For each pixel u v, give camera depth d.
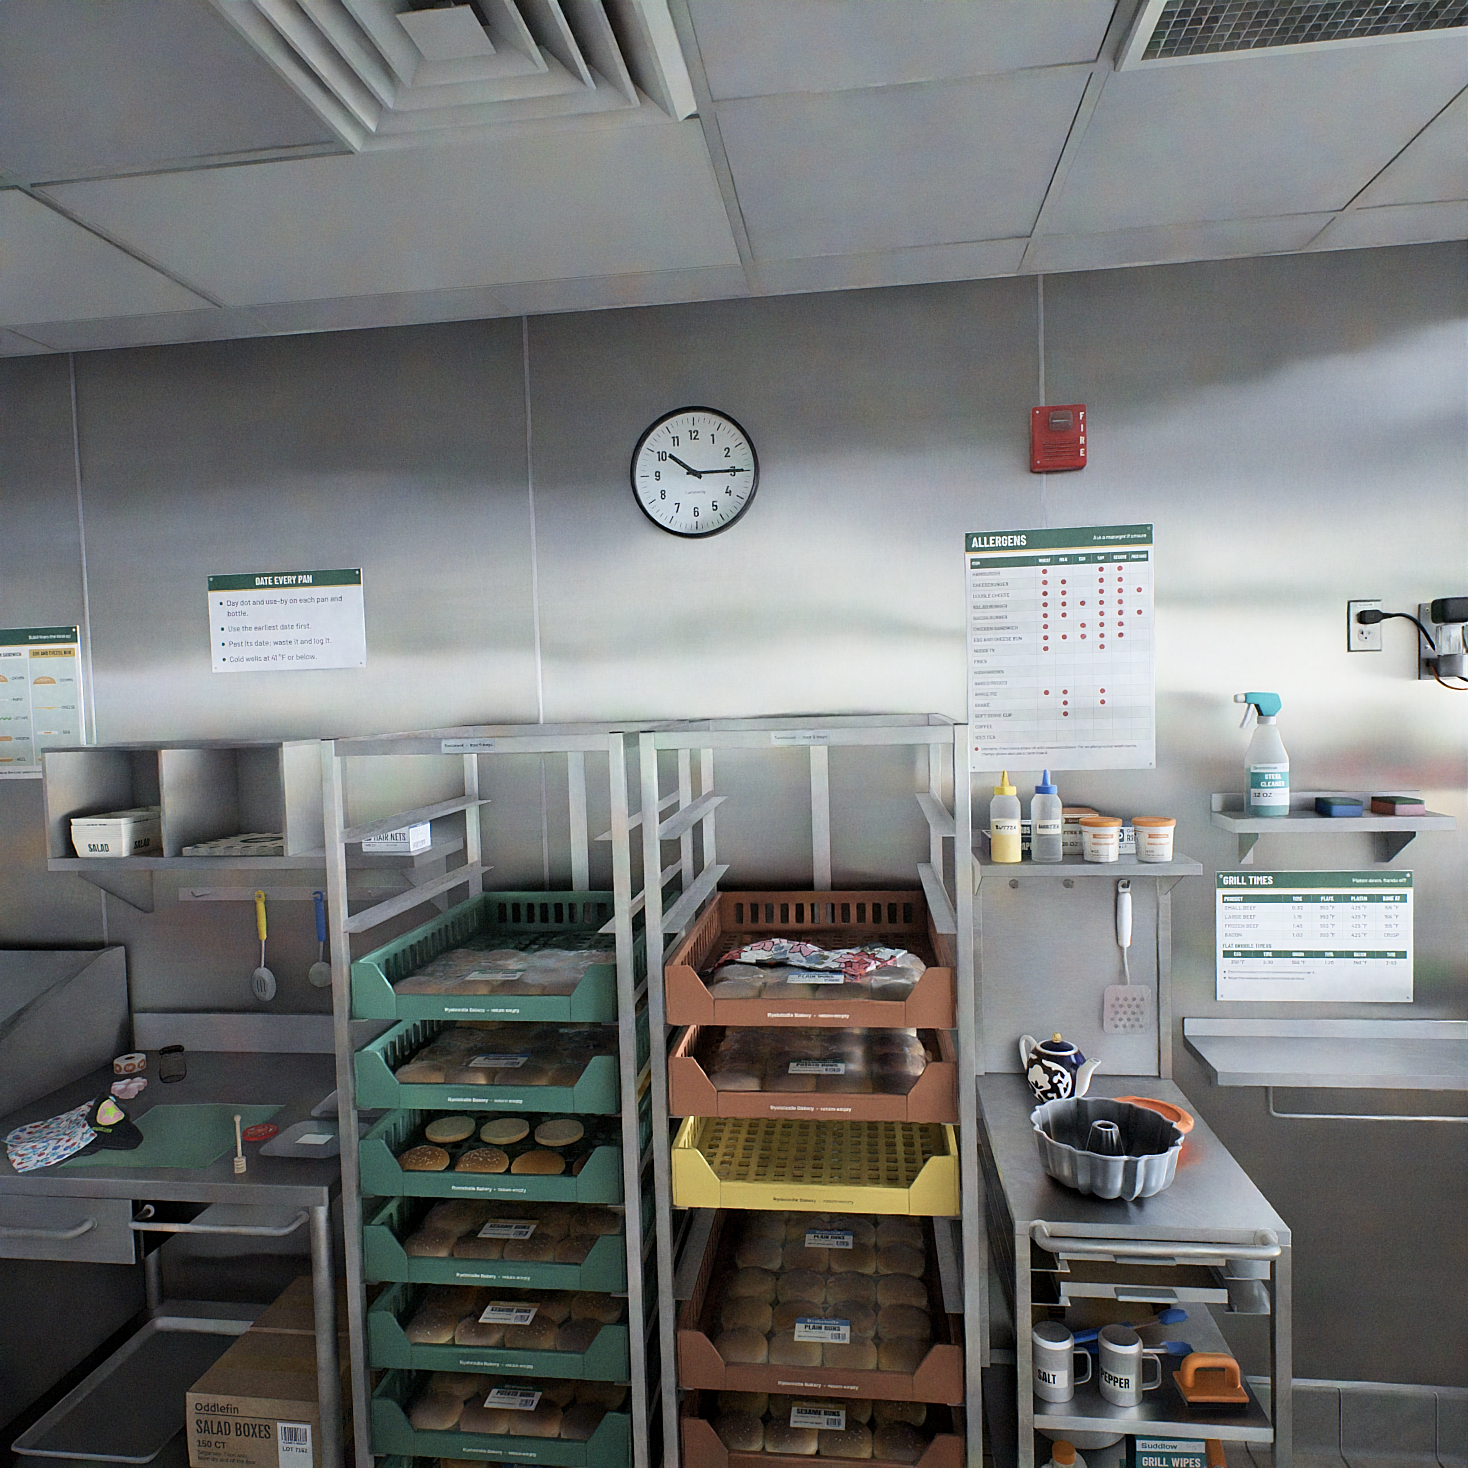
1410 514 2.266
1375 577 2.282
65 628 2.699
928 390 2.387
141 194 1.845
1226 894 2.354
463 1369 1.895
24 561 2.710
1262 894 2.344
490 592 2.549
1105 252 2.242
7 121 1.619
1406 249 2.240
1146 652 2.349
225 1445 2.102
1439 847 2.294
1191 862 2.093
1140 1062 2.344
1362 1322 2.368
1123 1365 1.757
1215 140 1.786
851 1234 2.222
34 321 2.431
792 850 2.484
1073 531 2.356
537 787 2.559
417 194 1.875
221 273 2.193
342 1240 2.691
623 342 2.473
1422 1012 2.316
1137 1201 1.784
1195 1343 1.923
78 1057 2.542
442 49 1.406
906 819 2.444
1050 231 2.128
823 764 2.418
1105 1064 2.354
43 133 1.656
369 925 1.918
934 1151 1.991
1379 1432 2.365
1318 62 1.567
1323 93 1.651
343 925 1.874
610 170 1.810
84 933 2.743
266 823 2.653
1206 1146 1.985
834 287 2.392
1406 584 2.275
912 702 2.428
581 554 2.514
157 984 2.723
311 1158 2.027
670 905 2.334
